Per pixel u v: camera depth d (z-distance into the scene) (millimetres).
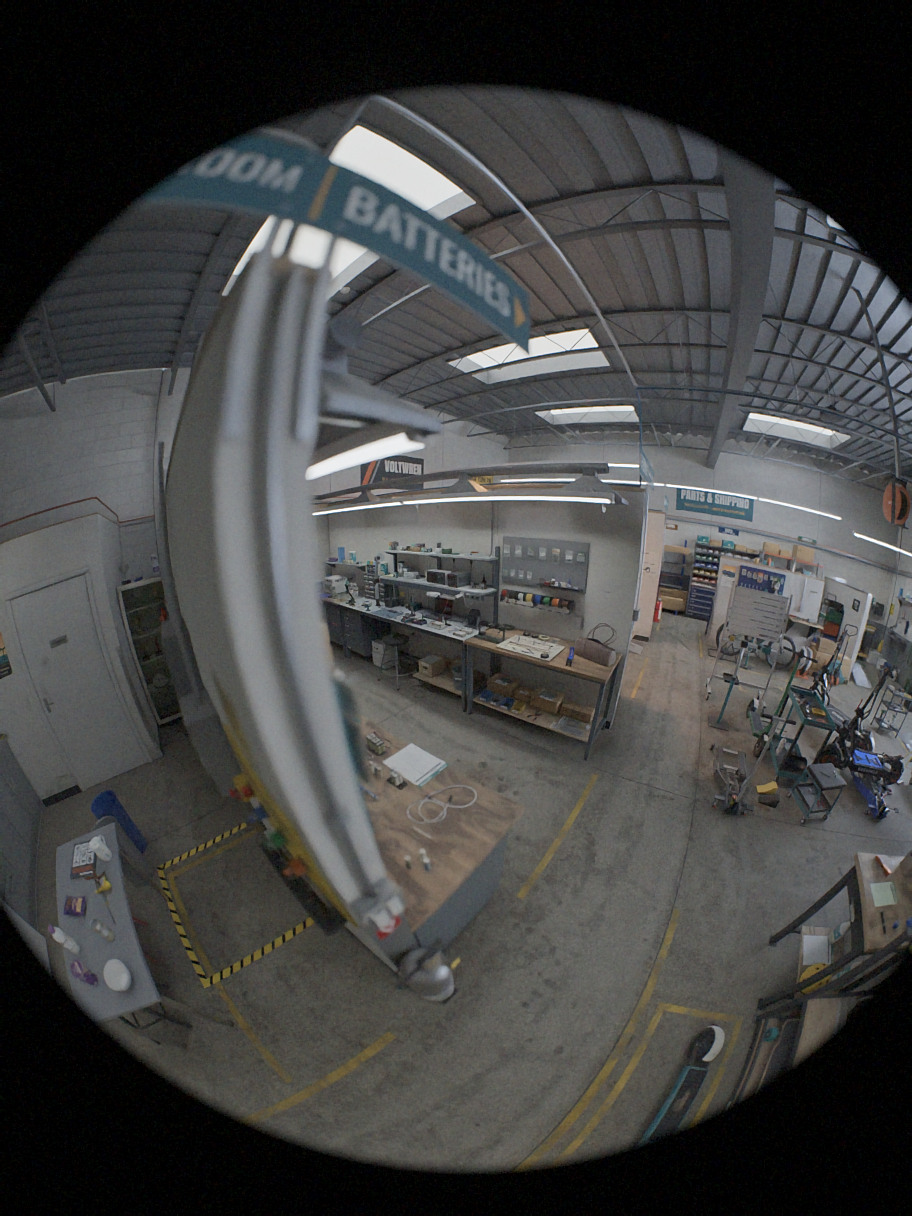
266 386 247
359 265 1747
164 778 2004
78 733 1422
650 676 4356
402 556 4450
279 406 249
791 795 1799
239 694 376
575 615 3165
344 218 172
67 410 1170
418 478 3564
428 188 880
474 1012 832
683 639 5810
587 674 2555
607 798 2311
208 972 670
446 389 5474
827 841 1172
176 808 1748
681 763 2580
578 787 2467
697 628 6490
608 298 2115
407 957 711
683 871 1511
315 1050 474
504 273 448
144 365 1827
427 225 263
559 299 2318
